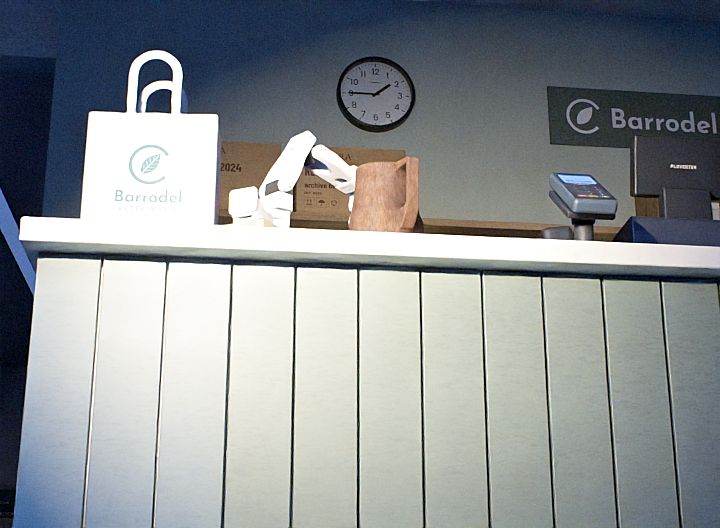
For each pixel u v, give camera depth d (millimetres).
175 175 2009
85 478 1705
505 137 4424
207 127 2041
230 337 1813
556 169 4410
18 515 1669
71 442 1711
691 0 4559
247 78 4362
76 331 1763
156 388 1751
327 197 3950
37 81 5200
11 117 5550
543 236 2312
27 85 5237
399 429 1780
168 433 1733
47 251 1796
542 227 4007
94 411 1729
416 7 4551
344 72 4378
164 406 1745
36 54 4282
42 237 1750
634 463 1811
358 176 2016
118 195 1992
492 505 1762
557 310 1874
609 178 4427
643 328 1883
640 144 2353
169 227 1781
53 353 1748
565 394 1832
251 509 1714
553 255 1849
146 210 1986
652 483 1805
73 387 1736
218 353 1780
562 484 1786
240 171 3938
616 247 1867
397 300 1844
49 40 4306
